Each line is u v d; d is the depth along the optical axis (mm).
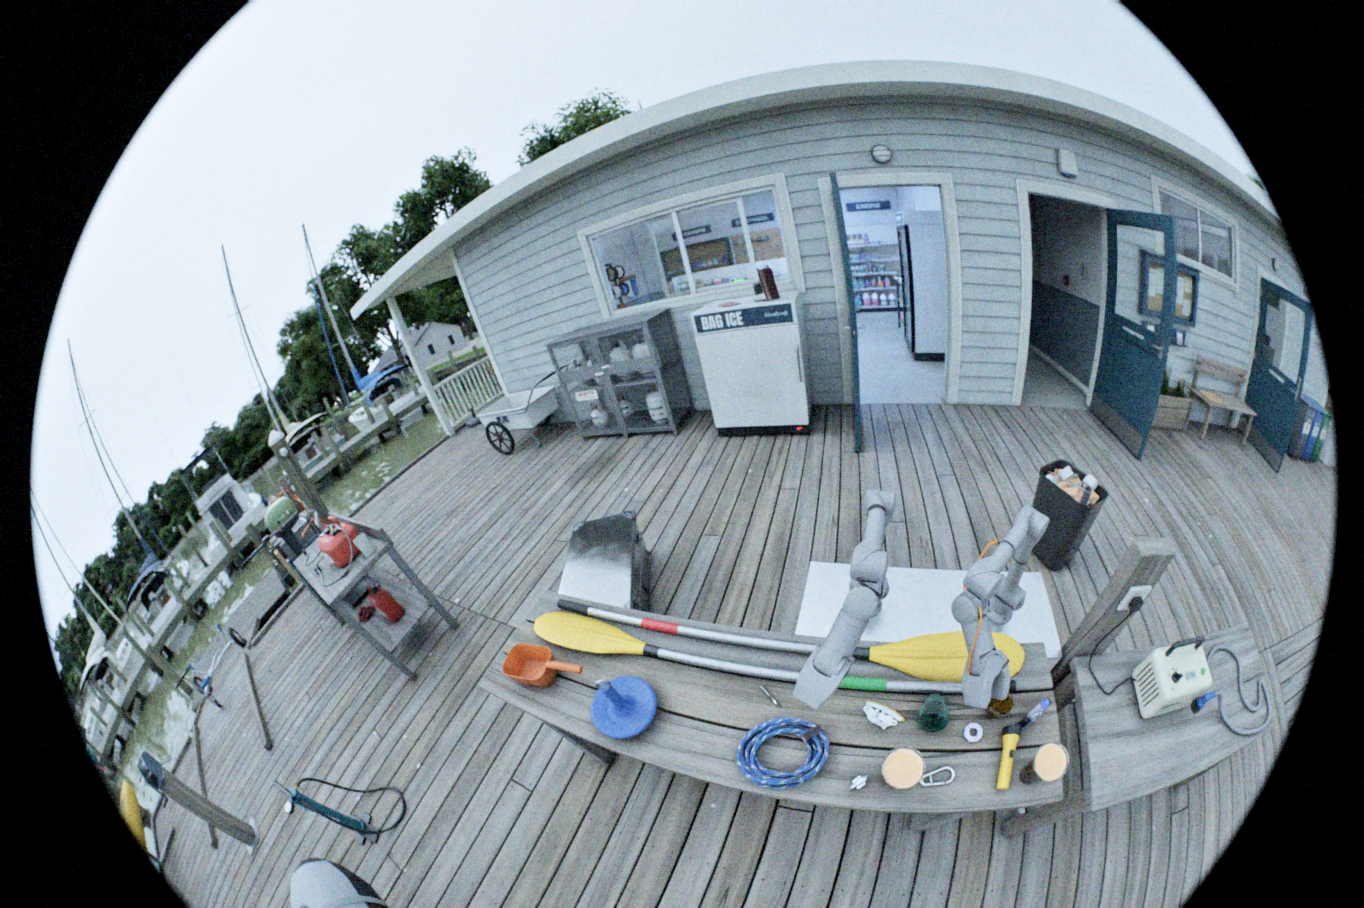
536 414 4359
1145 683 411
